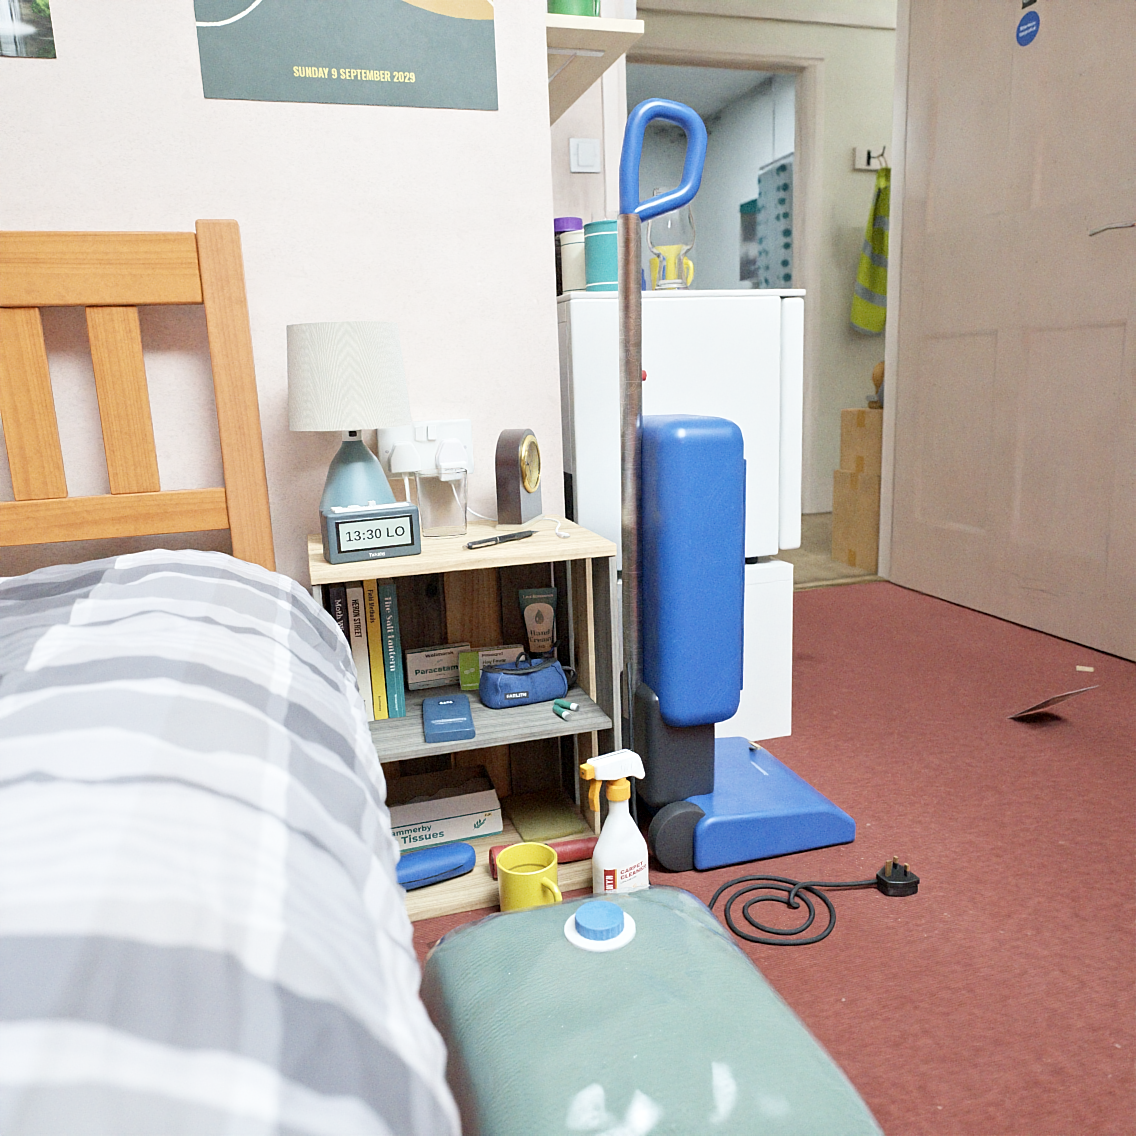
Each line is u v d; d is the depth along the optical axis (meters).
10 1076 0.259
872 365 4.452
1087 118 2.146
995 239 2.437
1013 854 1.356
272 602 0.893
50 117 1.223
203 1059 0.290
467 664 1.416
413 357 1.417
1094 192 2.138
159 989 0.313
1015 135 2.340
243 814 0.446
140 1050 0.284
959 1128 0.879
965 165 2.529
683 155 8.018
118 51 1.231
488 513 1.497
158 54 1.245
